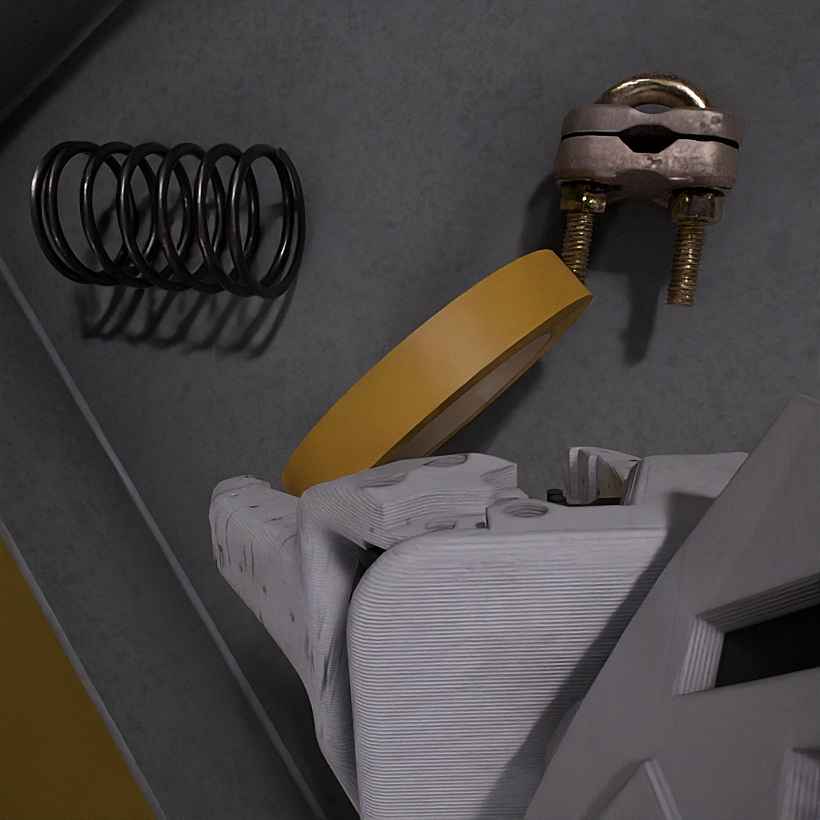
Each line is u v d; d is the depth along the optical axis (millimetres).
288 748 305
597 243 258
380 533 74
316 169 287
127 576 289
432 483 78
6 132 328
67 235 322
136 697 259
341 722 95
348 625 66
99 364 321
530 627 64
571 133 224
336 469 178
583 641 64
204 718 280
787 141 239
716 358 249
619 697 53
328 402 291
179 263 254
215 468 307
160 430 314
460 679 65
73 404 321
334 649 93
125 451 319
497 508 70
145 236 310
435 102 272
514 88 263
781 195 241
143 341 314
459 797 68
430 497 76
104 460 317
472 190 270
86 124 316
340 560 91
